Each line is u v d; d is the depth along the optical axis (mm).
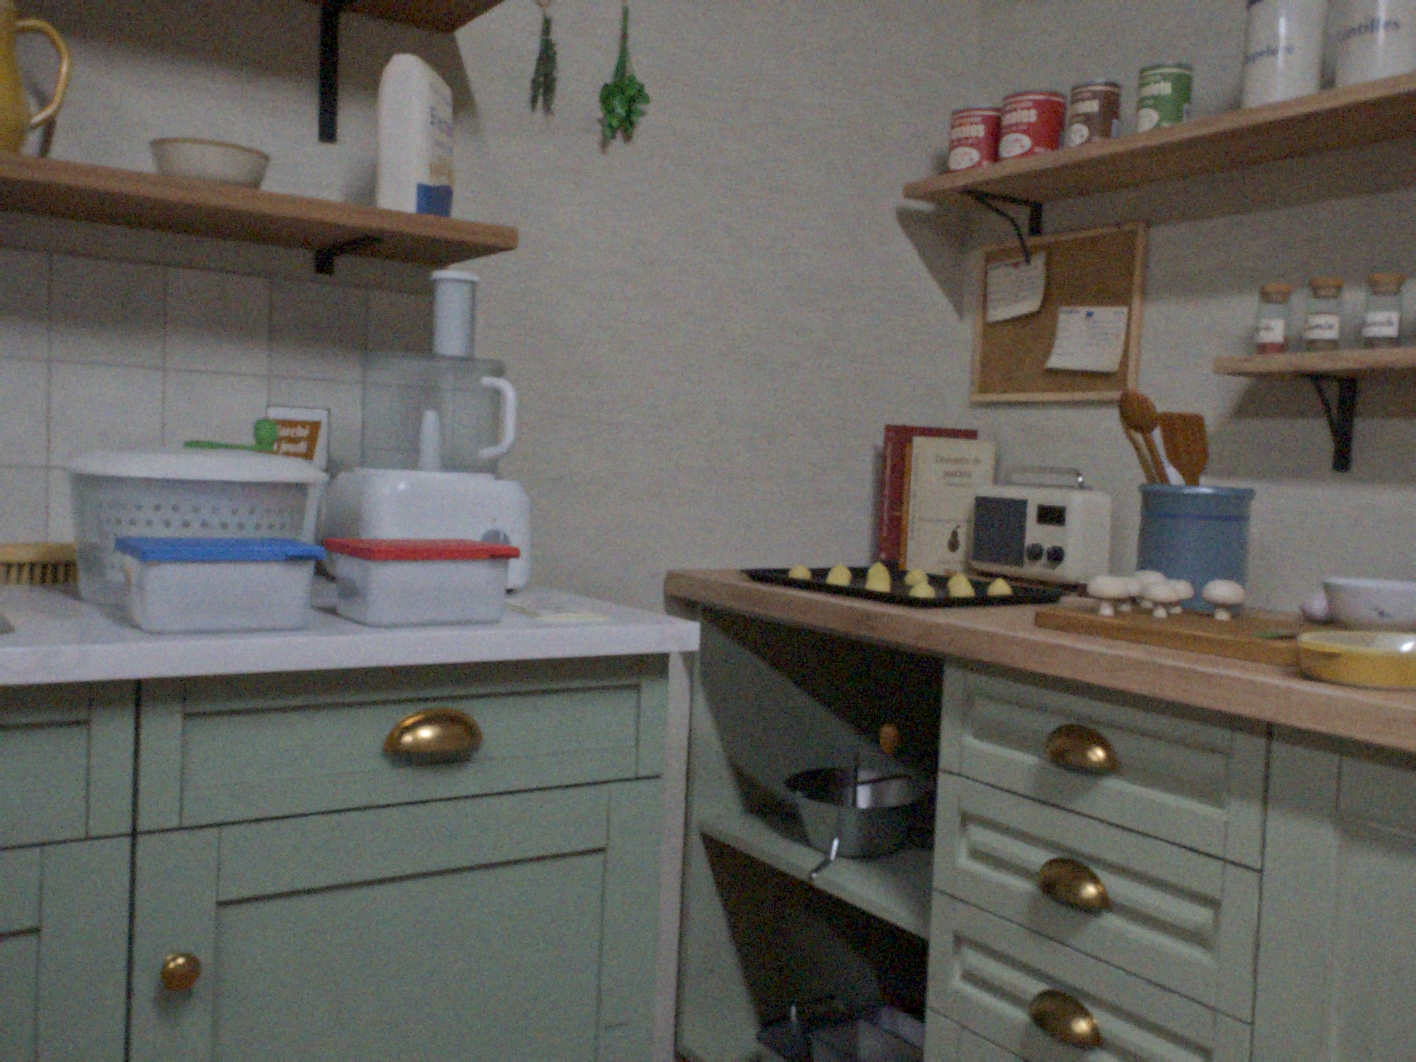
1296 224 1924
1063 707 1515
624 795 1485
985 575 2269
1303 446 1912
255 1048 1294
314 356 1840
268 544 1277
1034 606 1832
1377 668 1219
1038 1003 1523
